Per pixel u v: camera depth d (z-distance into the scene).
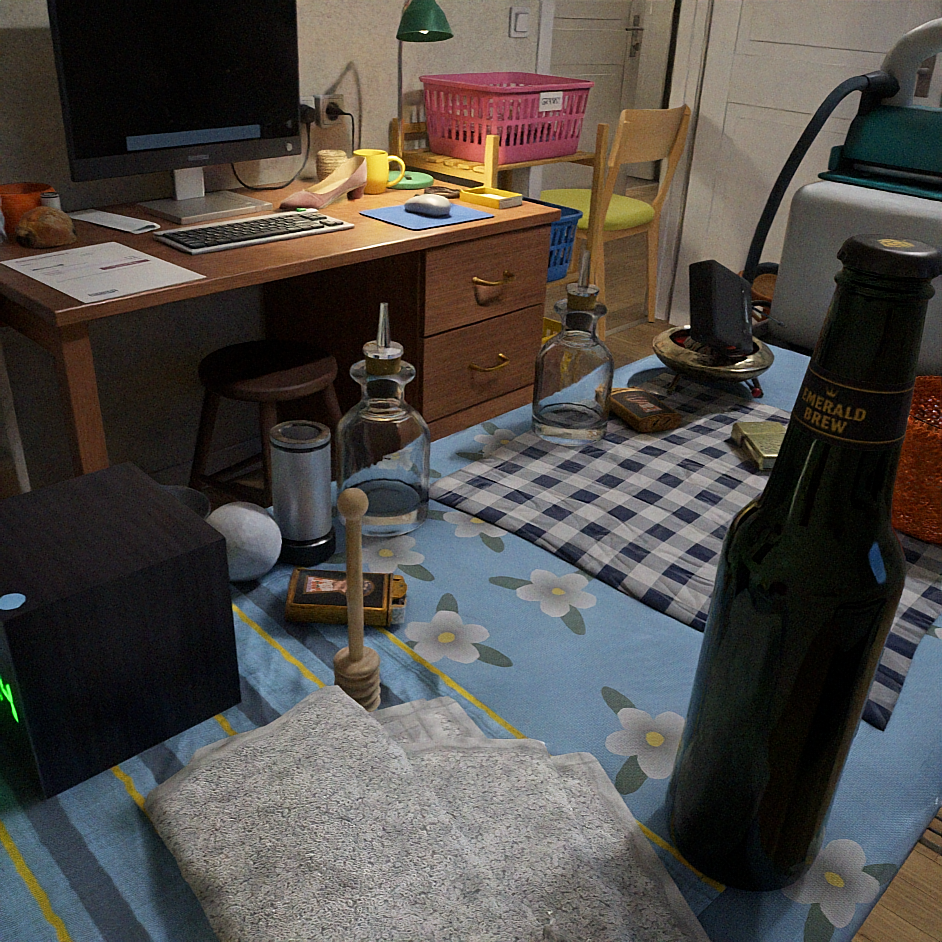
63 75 1.643
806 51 3.021
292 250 1.685
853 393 0.265
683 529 0.570
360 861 0.308
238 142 1.956
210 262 1.595
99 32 1.663
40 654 0.337
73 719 0.357
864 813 0.376
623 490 0.611
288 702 0.419
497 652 0.459
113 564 0.356
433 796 0.336
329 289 2.108
